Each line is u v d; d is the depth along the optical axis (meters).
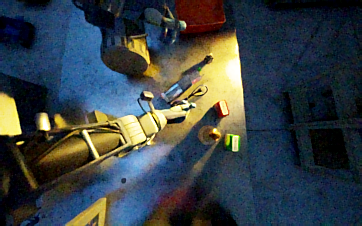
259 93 1.478
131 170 0.451
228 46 0.529
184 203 0.431
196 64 0.517
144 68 0.470
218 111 0.423
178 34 0.542
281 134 1.396
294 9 1.666
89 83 0.508
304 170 1.216
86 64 0.523
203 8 0.559
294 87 1.302
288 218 1.257
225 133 0.469
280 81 1.500
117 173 0.449
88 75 0.514
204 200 0.432
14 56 1.596
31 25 1.630
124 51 0.366
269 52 1.565
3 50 1.612
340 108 0.918
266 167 1.339
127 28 0.378
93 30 0.550
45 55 1.593
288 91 1.382
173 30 0.258
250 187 0.437
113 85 0.506
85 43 0.539
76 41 0.541
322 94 1.189
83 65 0.522
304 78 1.503
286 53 1.560
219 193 0.435
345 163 1.075
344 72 0.959
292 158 1.352
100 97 0.498
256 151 1.368
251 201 0.429
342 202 1.275
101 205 0.409
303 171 1.329
